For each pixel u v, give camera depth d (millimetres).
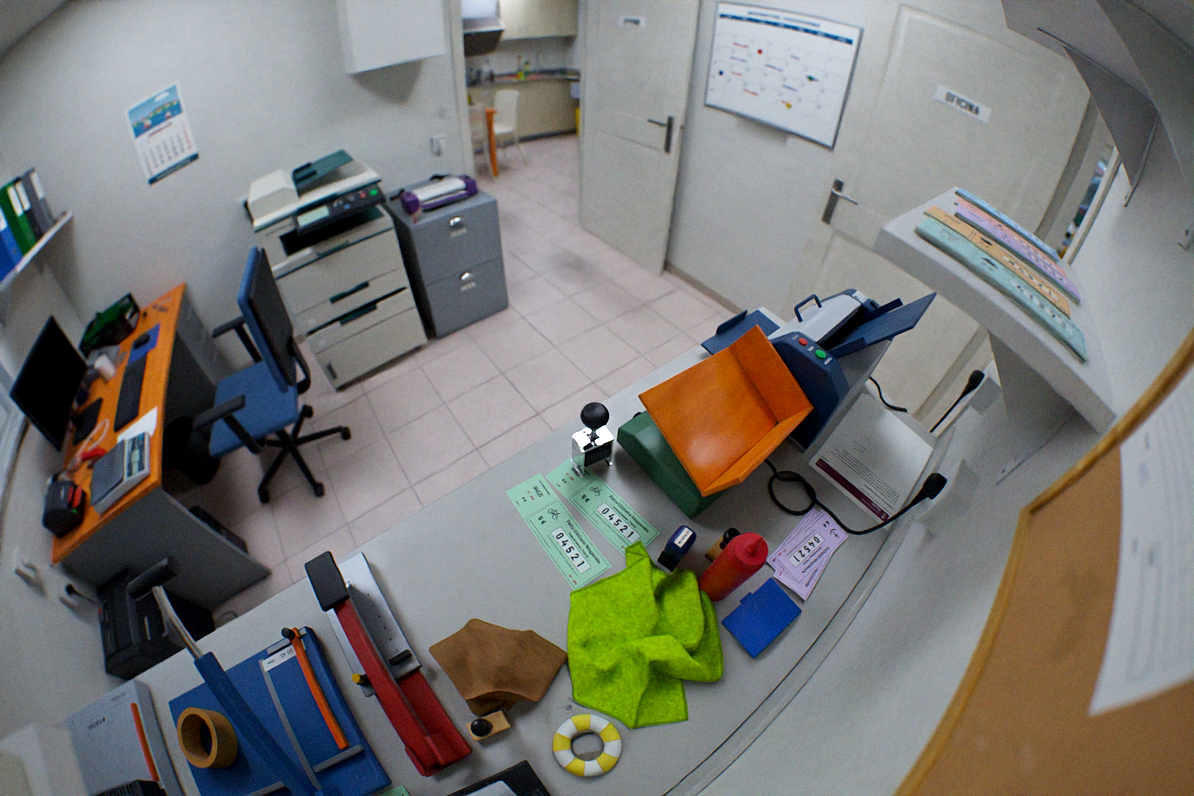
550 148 4771
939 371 1515
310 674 427
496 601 577
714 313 2527
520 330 2348
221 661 434
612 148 2474
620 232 2850
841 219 1573
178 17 660
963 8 644
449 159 2174
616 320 2435
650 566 622
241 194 1482
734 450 648
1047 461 265
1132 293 187
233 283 1720
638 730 460
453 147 2137
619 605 574
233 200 1468
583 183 2905
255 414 1301
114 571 738
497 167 4250
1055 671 98
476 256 2072
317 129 1558
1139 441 119
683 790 373
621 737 453
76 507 610
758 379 732
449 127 2033
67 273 890
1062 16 124
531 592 590
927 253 283
